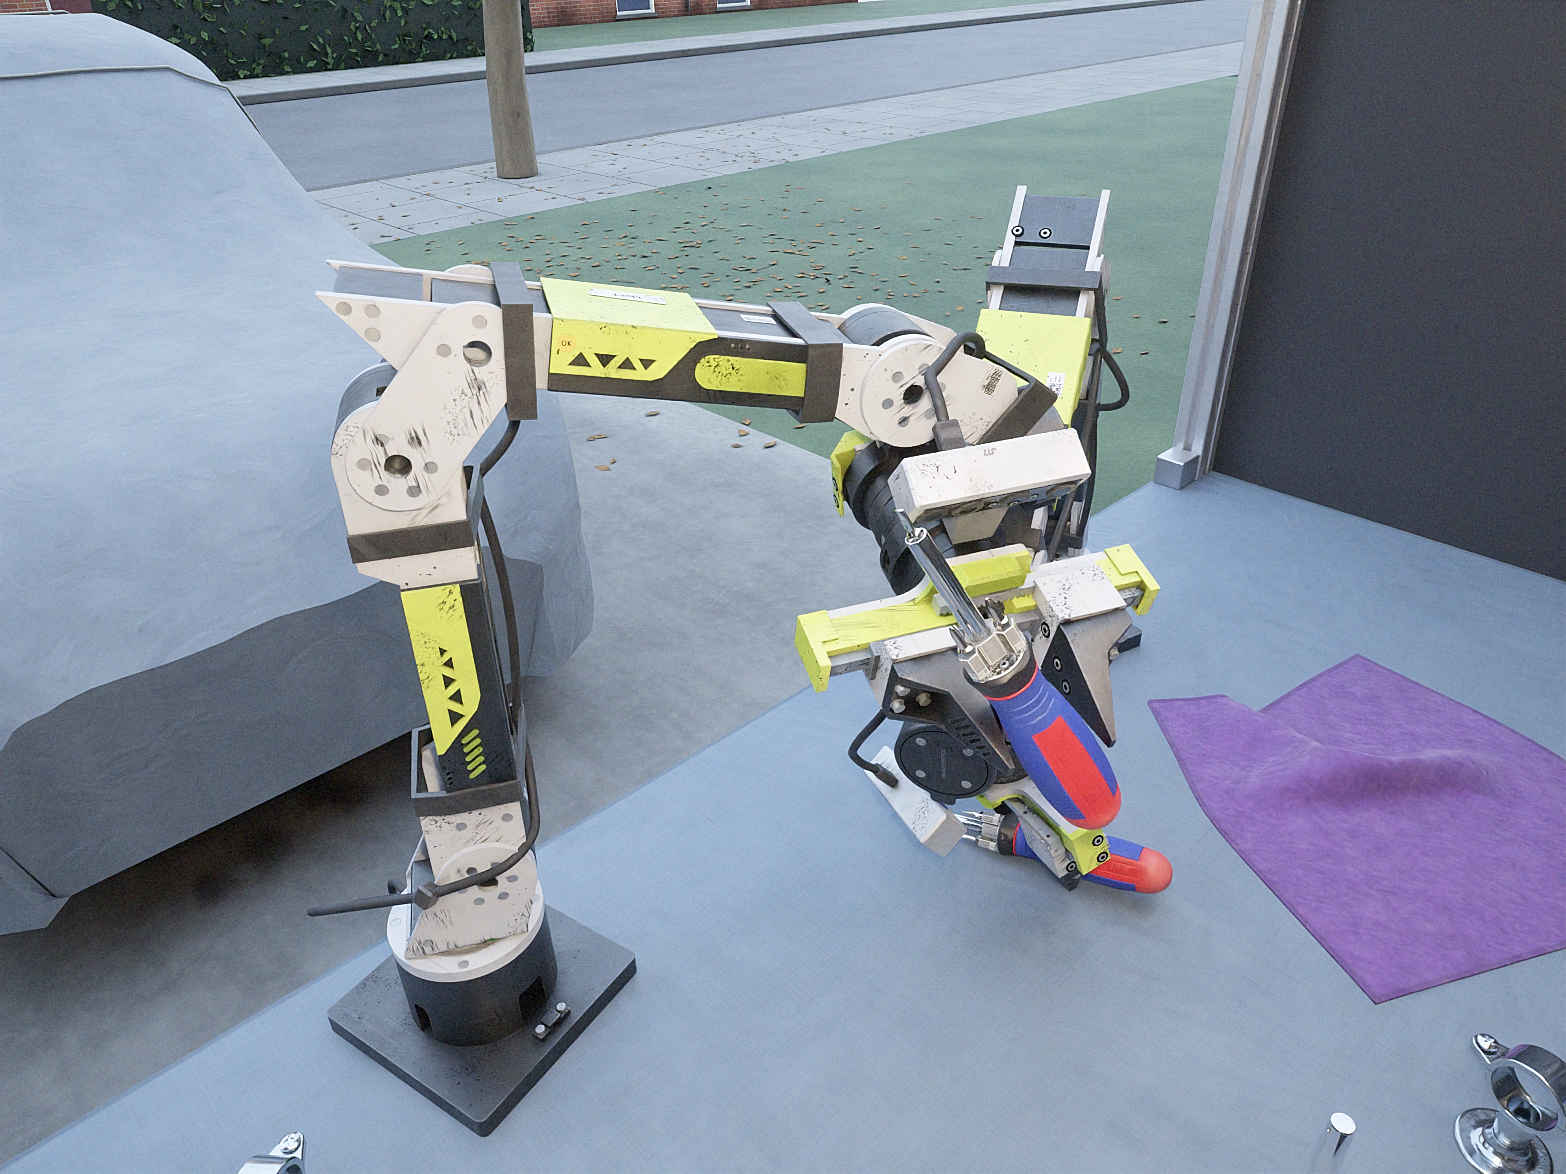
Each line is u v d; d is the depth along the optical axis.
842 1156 0.610
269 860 1.998
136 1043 1.669
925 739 0.633
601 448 3.589
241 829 2.071
